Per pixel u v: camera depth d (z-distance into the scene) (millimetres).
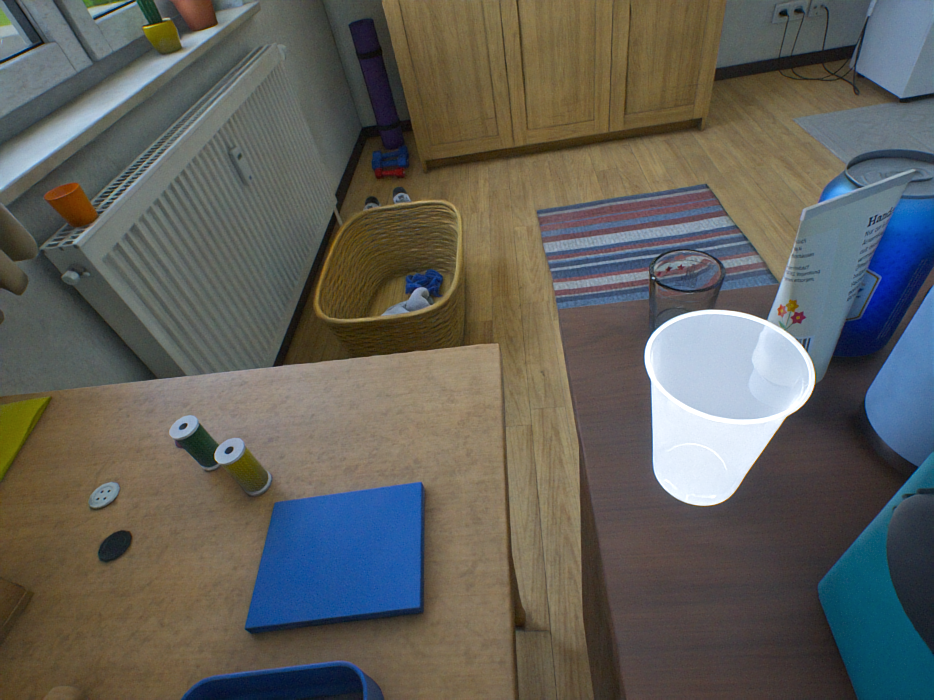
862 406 297
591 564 526
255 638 363
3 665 380
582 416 344
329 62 2499
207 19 1502
